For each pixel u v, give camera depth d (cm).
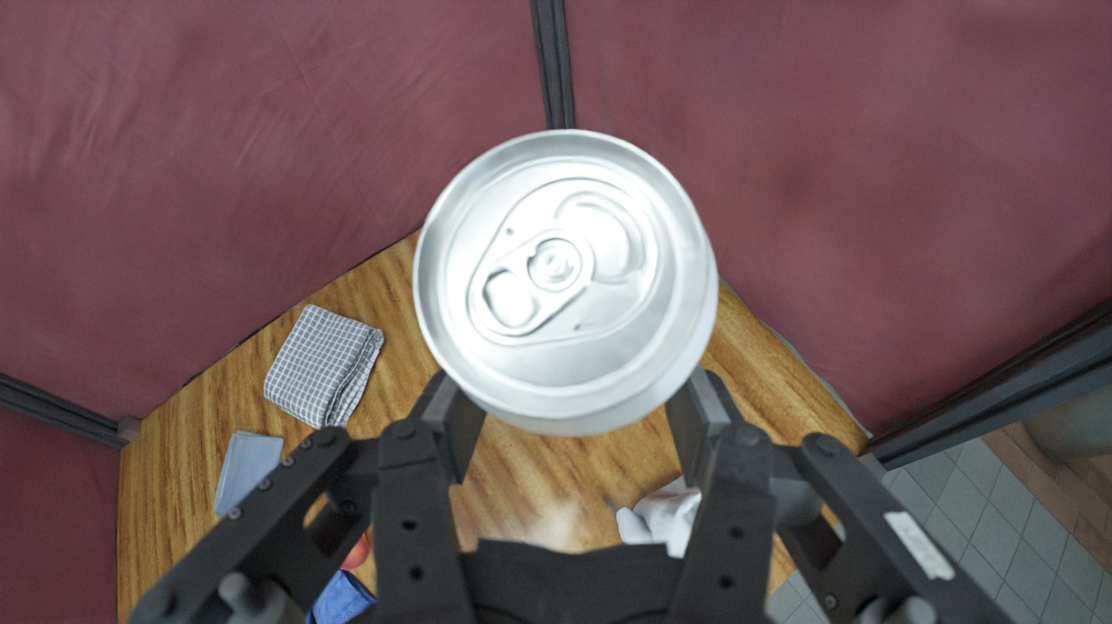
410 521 5.2
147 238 38.7
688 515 33.3
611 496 41.7
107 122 26.5
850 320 36.4
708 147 43.9
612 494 41.9
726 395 9.6
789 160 34.2
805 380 45.7
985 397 19.8
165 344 50.2
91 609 29.1
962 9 12.7
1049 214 13.7
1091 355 11.7
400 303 61.4
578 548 38.8
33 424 33.9
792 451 7.3
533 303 7.0
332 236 61.0
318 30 36.6
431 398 10.0
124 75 24.9
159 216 38.3
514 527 40.9
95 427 44.0
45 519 29.6
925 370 28.6
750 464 6.5
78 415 41.7
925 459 90.1
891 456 33.3
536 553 5.3
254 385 55.8
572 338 6.9
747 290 51.8
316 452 7.0
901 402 32.9
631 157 6.9
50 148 23.3
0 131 18.6
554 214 7.3
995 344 20.4
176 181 37.1
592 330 6.9
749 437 7.0
